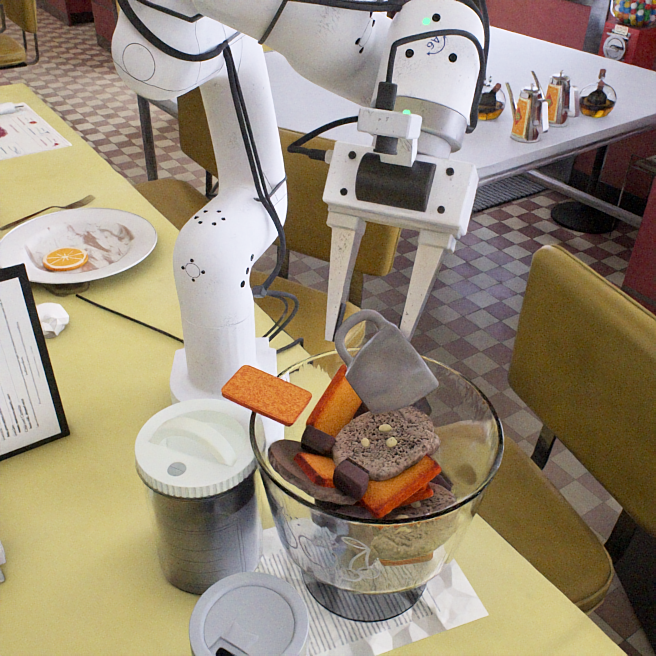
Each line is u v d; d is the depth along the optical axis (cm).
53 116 177.6
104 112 456.9
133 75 62.1
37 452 84.5
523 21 370.0
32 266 115.7
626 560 173.5
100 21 565.2
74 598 68.9
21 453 84.3
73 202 138.7
